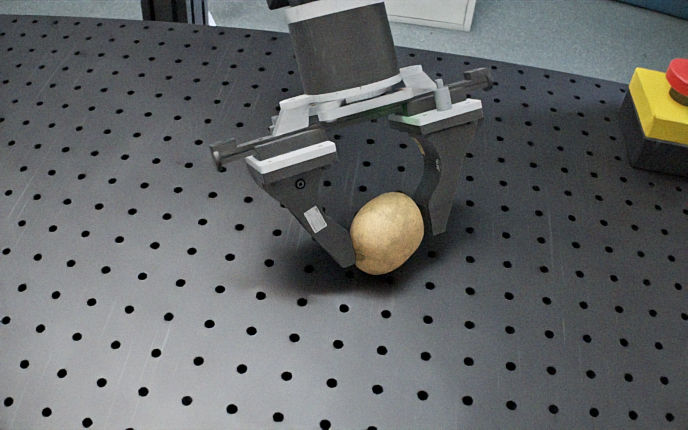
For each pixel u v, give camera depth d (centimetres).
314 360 35.9
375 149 48.3
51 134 47.7
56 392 33.1
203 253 40.6
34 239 40.4
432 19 198.5
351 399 34.4
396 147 48.6
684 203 46.6
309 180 35.8
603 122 52.8
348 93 34.3
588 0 225.2
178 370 34.8
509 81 55.8
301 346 36.5
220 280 39.3
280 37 58.3
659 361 36.7
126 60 54.9
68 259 39.5
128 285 38.5
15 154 45.9
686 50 207.5
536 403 34.6
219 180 45.2
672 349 37.3
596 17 216.2
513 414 34.1
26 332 35.6
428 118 36.3
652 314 39.7
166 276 39.2
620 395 35.0
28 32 58.0
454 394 34.8
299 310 38.2
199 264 40.0
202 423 32.8
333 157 35.0
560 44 200.0
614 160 49.4
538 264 41.6
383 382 35.2
